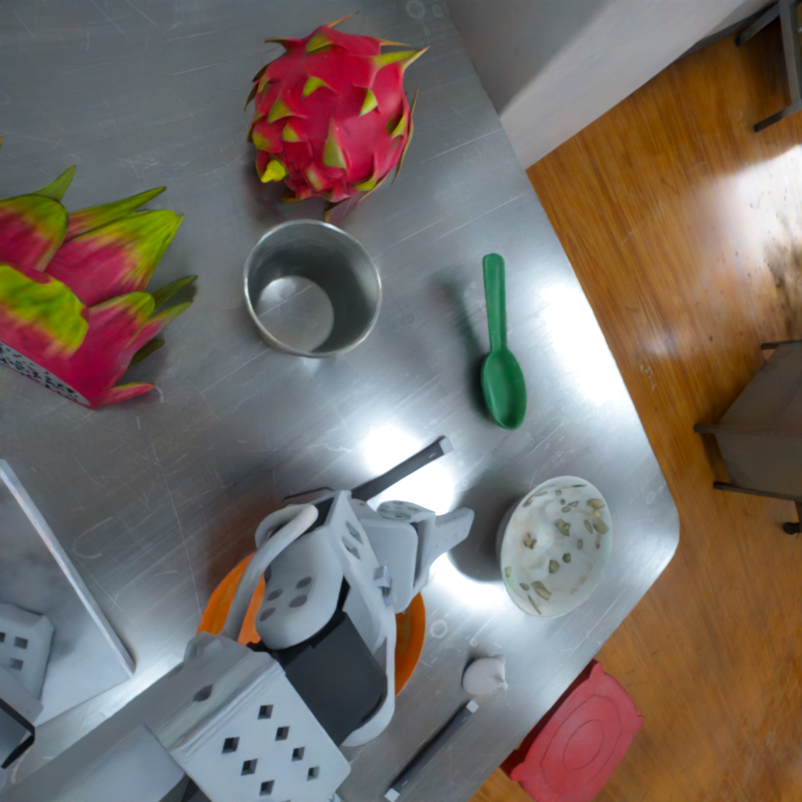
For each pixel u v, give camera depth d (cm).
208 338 27.5
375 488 33.9
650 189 154.2
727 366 187.9
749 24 177.1
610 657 163.3
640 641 172.1
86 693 24.6
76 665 24.2
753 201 191.7
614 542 49.4
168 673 11.3
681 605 184.7
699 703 202.7
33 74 22.6
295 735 11.2
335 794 33.0
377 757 36.4
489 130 36.9
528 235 40.0
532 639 44.4
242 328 28.6
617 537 49.5
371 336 33.4
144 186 24.9
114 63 24.0
